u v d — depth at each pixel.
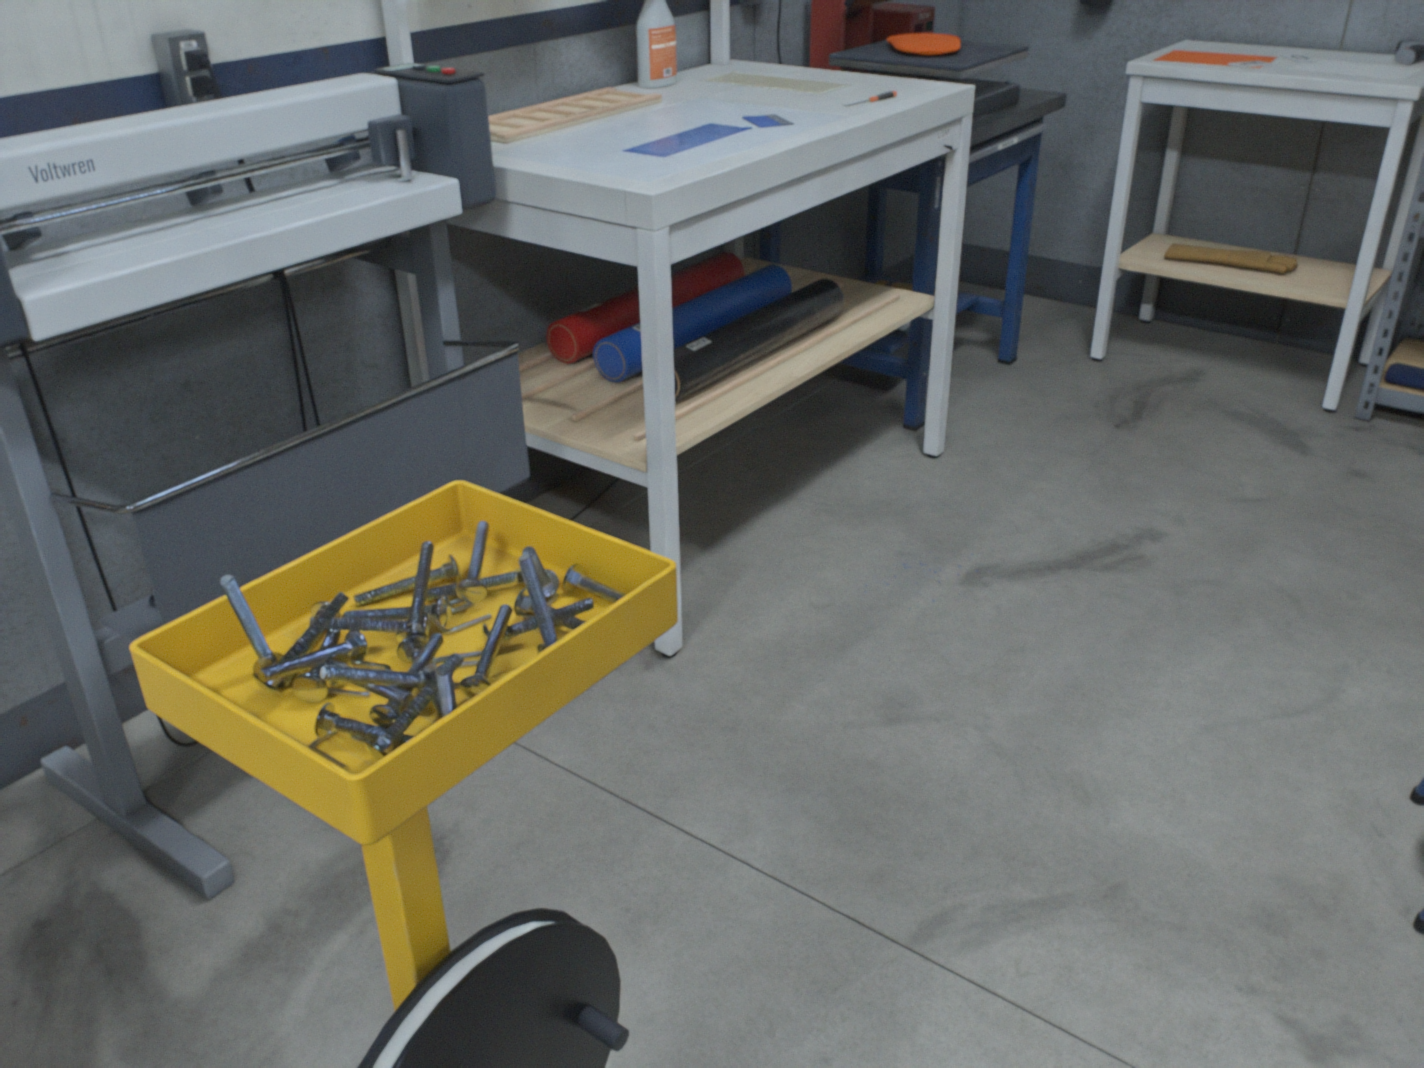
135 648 0.779
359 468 1.961
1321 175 3.659
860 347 2.834
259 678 0.781
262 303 2.314
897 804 2.111
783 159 2.299
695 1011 1.749
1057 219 4.191
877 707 2.343
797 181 2.371
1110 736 2.260
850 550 2.850
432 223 2.196
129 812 2.041
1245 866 1.977
